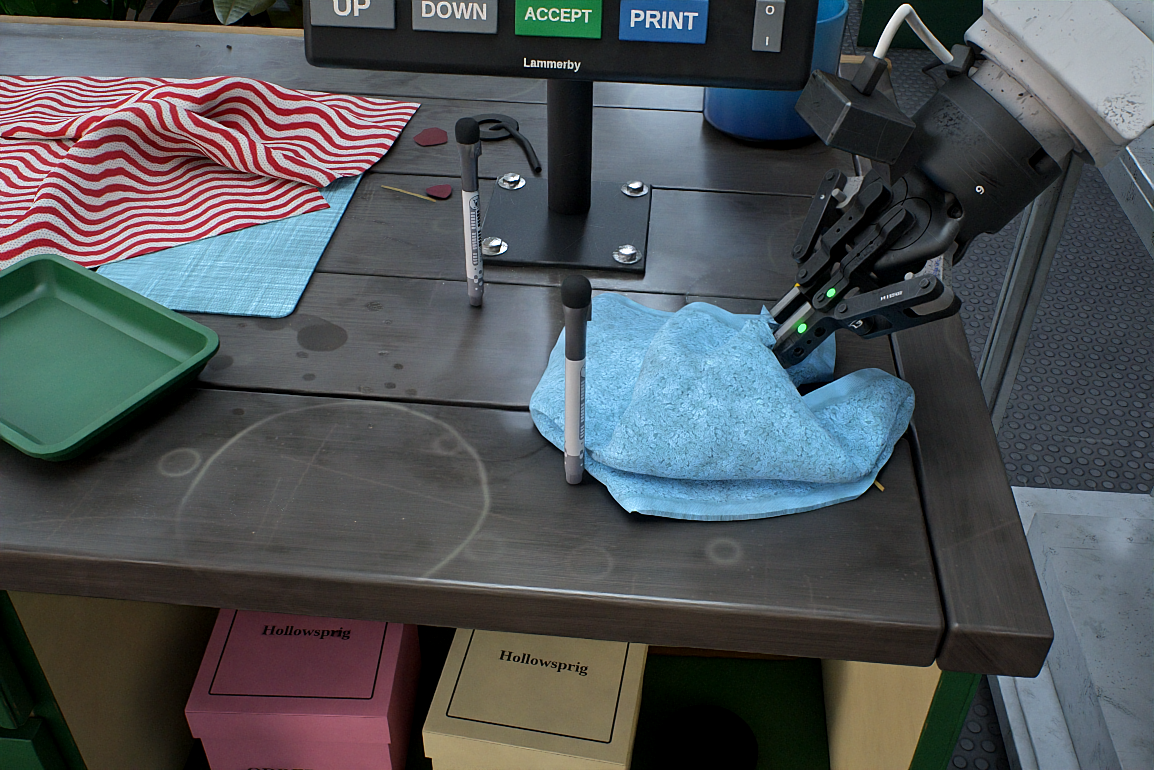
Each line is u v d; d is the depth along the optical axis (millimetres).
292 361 694
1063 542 1500
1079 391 2154
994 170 554
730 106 911
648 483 598
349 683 857
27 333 705
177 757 931
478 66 663
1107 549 1491
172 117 837
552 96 773
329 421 651
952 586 557
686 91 1010
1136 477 1968
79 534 579
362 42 663
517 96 998
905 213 579
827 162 907
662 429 589
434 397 669
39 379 670
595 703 845
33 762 740
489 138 928
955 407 666
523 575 560
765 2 628
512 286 762
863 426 610
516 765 831
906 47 3465
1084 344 2273
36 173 876
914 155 565
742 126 914
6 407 650
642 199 844
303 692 850
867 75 546
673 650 1042
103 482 609
